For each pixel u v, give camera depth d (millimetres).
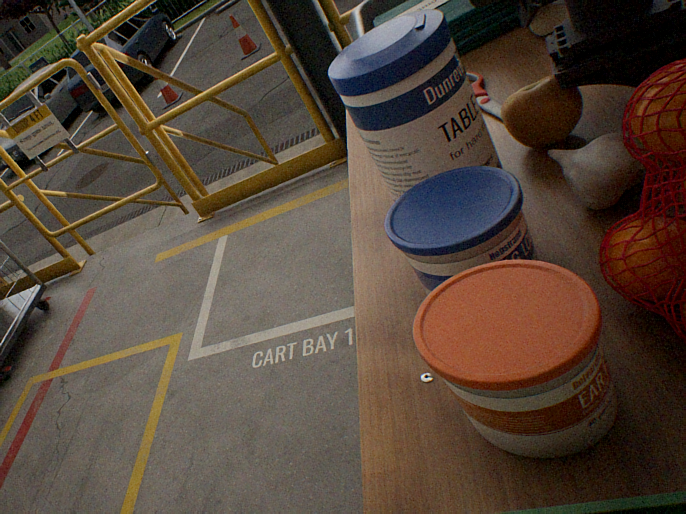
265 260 2329
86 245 3543
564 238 483
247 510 1480
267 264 2298
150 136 2739
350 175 764
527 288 355
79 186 9484
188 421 1869
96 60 2546
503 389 321
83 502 1870
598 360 326
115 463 1923
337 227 2207
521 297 353
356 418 1498
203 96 2546
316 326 1853
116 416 2120
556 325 325
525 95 554
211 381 1953
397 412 450
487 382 322
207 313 2283
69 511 1876
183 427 1861
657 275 359
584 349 306
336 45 2275
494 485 368
